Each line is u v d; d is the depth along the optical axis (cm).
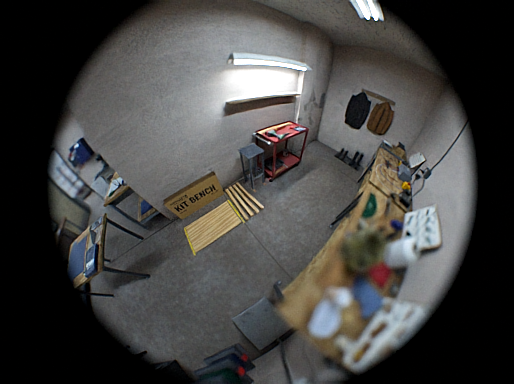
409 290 22.0
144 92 55.7
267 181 212.0
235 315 81.8
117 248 106.7
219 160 161.9
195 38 49.9
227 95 110.1
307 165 240.8
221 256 128.8
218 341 57.2
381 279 37.2
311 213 167.6
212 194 176.1
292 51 107.7
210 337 59.4
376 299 30.3
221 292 99.2
